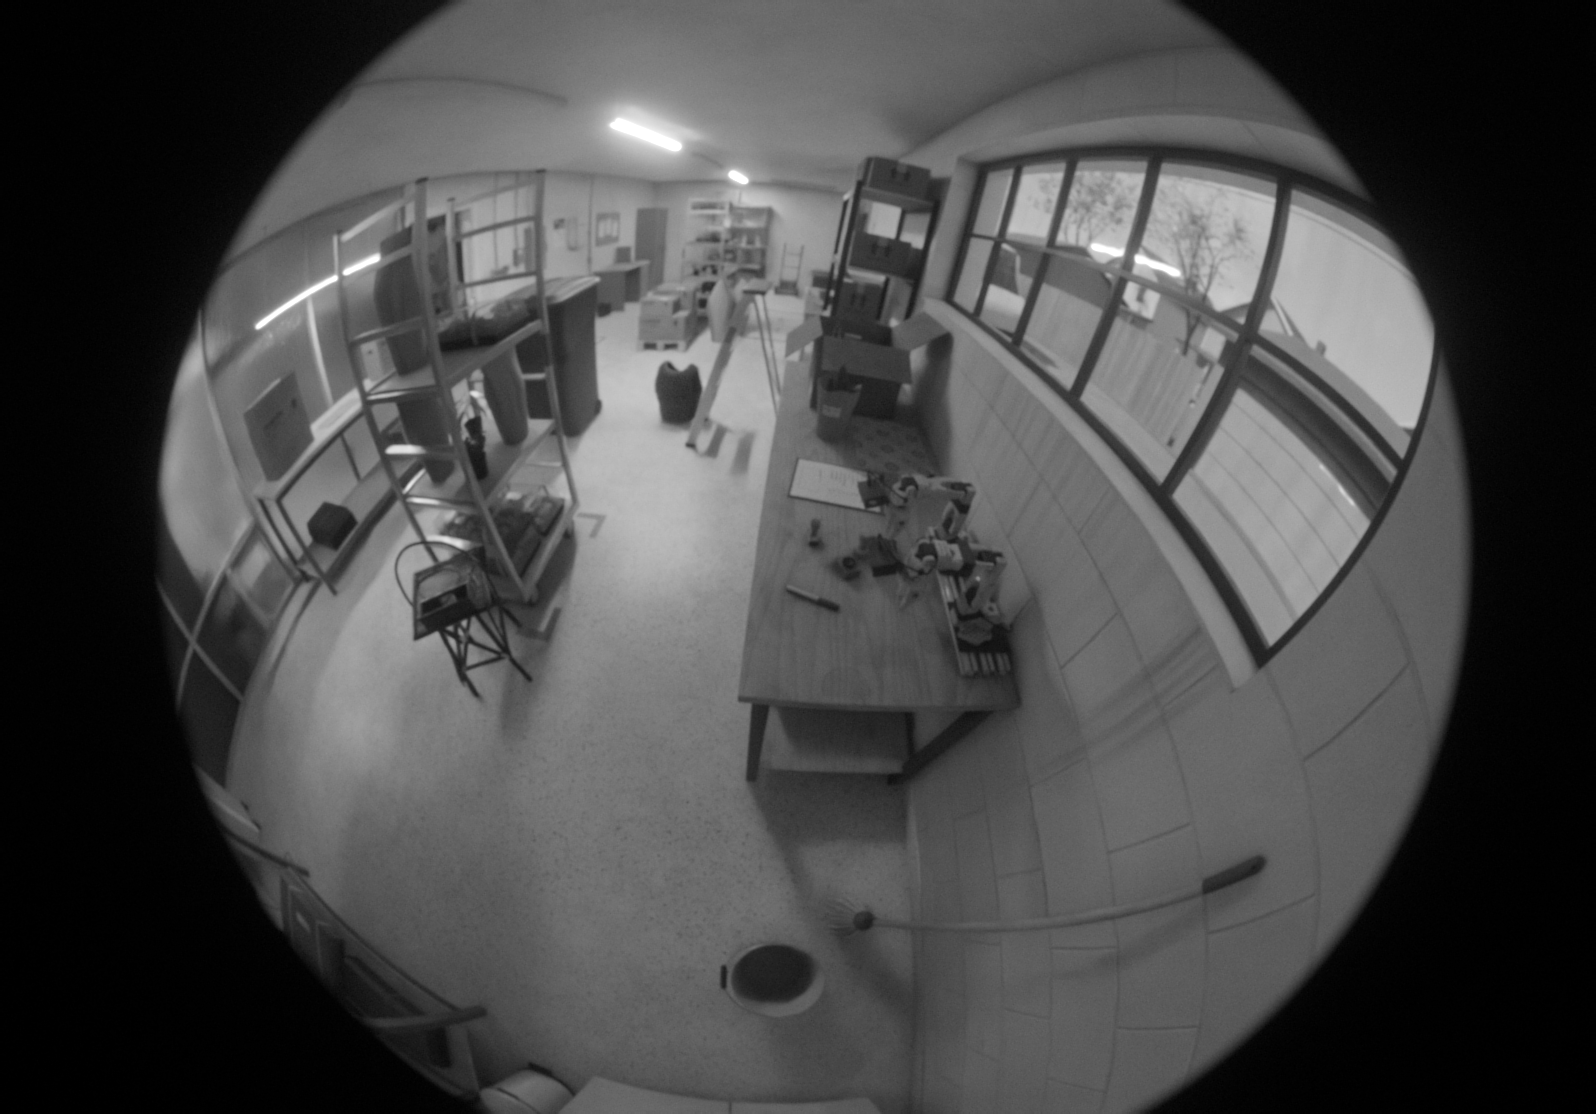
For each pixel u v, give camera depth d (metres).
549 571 1.905
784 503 1.230
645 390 3.487
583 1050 0.409
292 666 0.890
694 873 1.099
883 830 1.318
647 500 2.416
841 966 0.903
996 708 0.862
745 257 7.029
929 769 1.270
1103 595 0.656
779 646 0.882
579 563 1.983
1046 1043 0.263
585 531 2.149
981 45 0.450
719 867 1.134
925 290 1.875
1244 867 0.180
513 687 1.427
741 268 7.446
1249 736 0.281
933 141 1.620
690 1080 0.427
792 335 1.736
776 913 1.038
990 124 0.947
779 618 0.935
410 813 0.848
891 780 1.428
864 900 1.106
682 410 3.030
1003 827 0.787
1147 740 0.472
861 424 1.685
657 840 1.159
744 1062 0.542
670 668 1.680
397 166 0.668
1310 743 0.174
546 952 0.702
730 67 0.874
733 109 1.521
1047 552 0.856
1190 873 0.274
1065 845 0.569
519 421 1.449
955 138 1.304
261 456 0.650
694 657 1.742
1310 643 0.217
